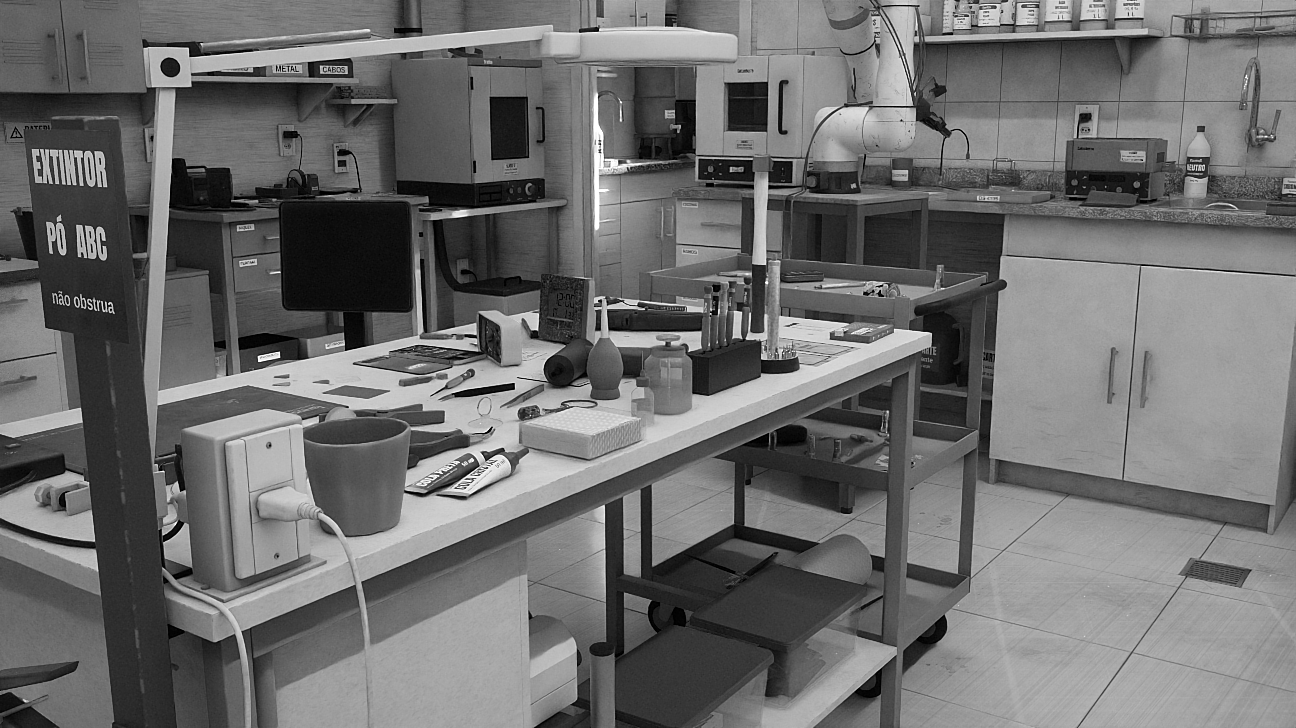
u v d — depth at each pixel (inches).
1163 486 141.20
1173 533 136.52
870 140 139.86
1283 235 130.06
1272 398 132.83
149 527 39.49
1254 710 97.03
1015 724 95.00
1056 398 146.68
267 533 41.22
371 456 45.30
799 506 146.12
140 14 169.67
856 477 94.53
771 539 118.93
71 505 48.69
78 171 36.58
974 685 101.37
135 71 159.92
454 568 49.60
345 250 140.65
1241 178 150.60
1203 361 136.28
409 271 140.42
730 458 101.11
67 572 44.29
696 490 152.33
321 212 140.30
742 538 120.89
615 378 67.00
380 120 207.36
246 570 40.68
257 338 189.32
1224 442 136.49
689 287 100.48
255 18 184.86
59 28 151.05
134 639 39.68
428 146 199.54
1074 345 144.31
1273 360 132.11
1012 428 150.54
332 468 45.20
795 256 168.64
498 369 75.03
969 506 106.43
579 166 210.69
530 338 84.78
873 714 96.64
